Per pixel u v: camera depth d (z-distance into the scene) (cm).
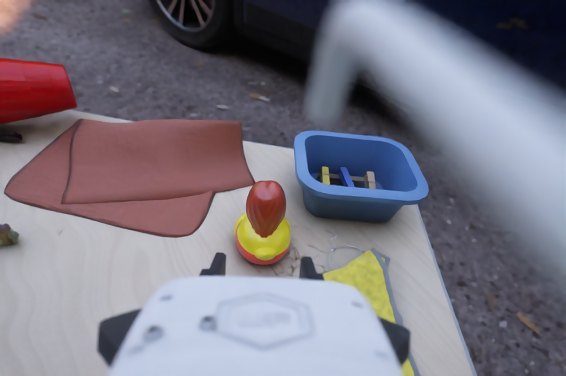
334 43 5.1
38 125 55.7
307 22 199.0
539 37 151.8
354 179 55.0
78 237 42.0
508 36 156.3
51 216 43.7
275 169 56.7
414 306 41.8
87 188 47.2
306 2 193.9
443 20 164.8
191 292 16.5
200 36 245.7
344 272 40.6
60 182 47.6
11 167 48.7
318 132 53.5
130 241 42.5
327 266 43.9
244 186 52.3
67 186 47.2
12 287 37.0
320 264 44.0
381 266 42.5
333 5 187.0
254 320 14.5
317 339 13.4
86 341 34.1
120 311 36.4
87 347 33.7
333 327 14.4
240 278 18.1
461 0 158.7
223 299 15.9
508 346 120.9
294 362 12.1
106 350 17.1
